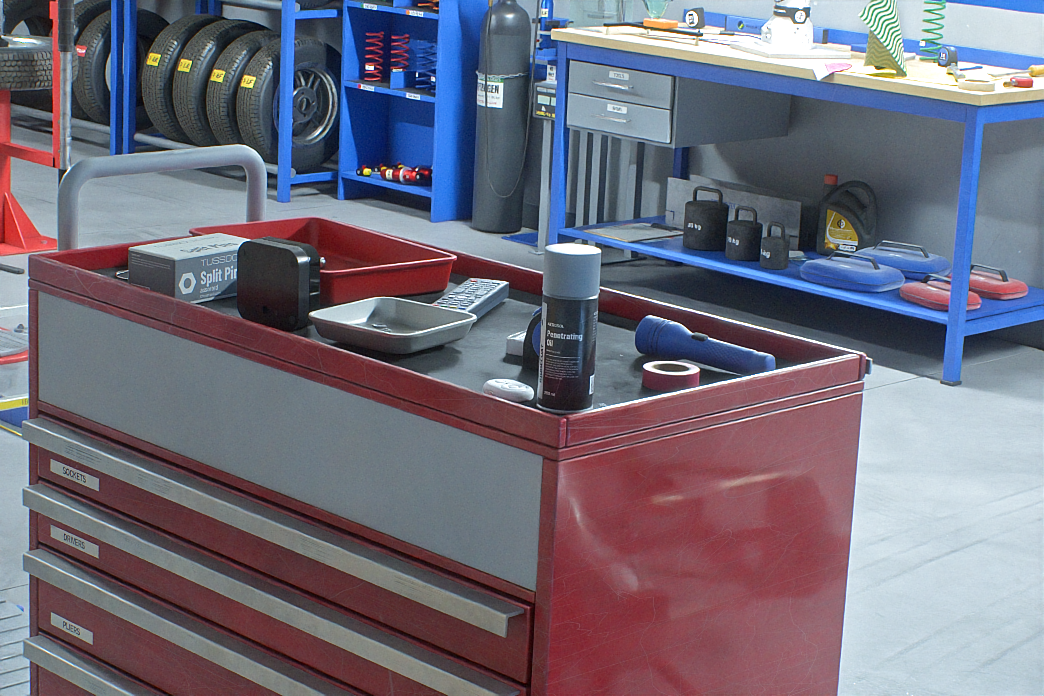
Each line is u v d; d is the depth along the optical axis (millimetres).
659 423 2336
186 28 10053
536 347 2521
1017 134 7663
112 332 2755
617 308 2807
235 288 2807
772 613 2533
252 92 9585
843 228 7985
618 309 2806
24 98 11158
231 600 2648
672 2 8662
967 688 4702
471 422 2322
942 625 5058
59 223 2940
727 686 2503
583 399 2356
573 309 2328
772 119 8197
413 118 9758
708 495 2414
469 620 2319
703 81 7899
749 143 8487
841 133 8181
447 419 2346
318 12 9586
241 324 2569
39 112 10925
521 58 9073
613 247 9036
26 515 5495
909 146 7980
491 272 2957
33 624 2966
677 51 7742
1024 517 5859
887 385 7122
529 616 2297
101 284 2755
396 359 2544
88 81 10434
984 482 6147
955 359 7132
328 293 2770
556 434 2236
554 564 2267
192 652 2717
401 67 9551
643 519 2348
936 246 7955
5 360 6570
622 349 2639
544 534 2266
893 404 6900
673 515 2380
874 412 6799
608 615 2340
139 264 2758
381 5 9447
